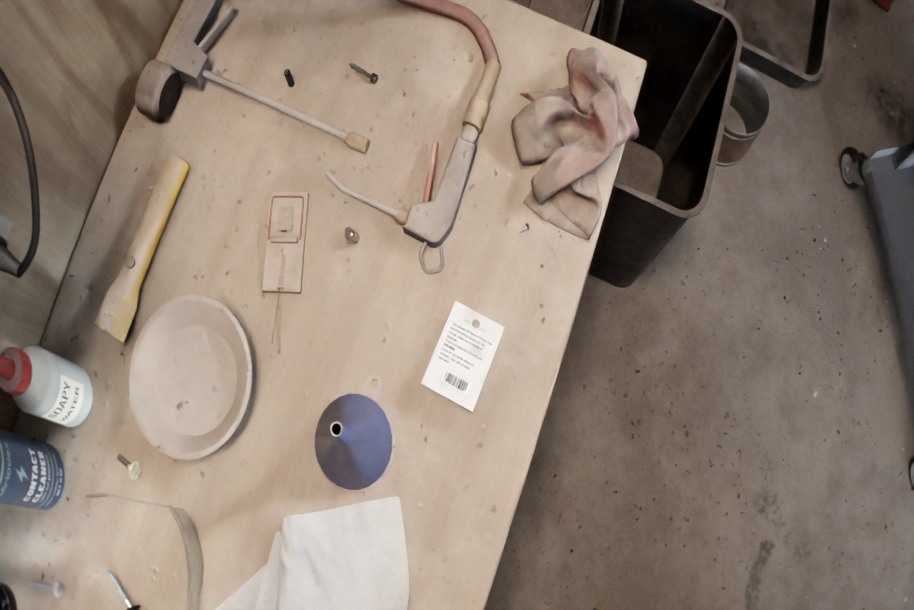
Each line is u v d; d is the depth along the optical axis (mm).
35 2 644
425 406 806
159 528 779
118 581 766
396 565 768
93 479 790
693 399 1702
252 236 848
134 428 803
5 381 664
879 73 1882
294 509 784
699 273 1765
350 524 779
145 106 838
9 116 661
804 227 1787
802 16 1914
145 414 777
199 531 779
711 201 1803
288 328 825
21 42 644
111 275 841
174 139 876
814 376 1708
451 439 798
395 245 843
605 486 1665
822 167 1821
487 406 805
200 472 792
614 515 1651
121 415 806
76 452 797
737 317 1741
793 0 1924
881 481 1649
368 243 844
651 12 1419
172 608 760
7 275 731
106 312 790
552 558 1633
